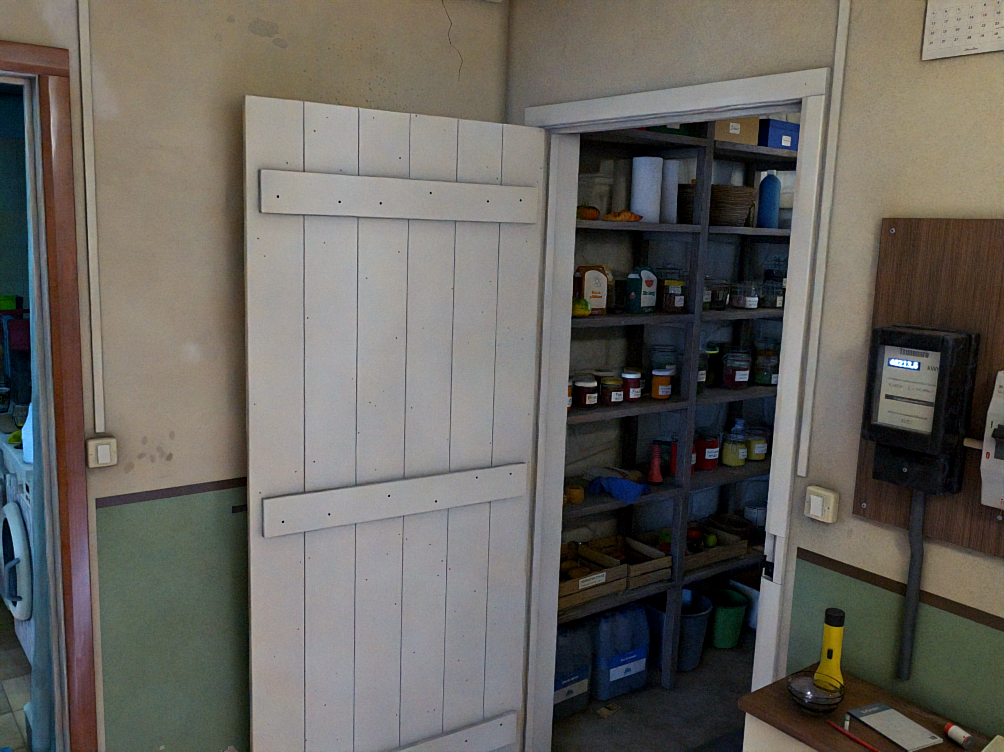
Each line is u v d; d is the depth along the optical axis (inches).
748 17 77.35
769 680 79.85
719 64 80.14
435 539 99.37
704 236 126.22
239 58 85.50
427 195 91.37
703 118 83.33
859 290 70.90
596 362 135.25
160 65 81.28
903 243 66.98
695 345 128.57
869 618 72.20
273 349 85.73
